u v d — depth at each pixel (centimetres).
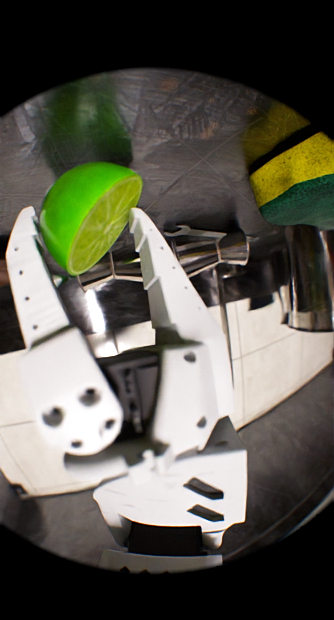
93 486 32.6
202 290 34.2
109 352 32.2
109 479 5.1
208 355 5.8
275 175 6.1
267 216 7.6
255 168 7.0
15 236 5.1
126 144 5.0
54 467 29.8
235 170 7.3
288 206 6.6
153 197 9.3
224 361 6.1
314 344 53.0
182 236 17.2
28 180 5.4
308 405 42.4
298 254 16.1
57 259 5.9
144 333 34.0
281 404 47.6
